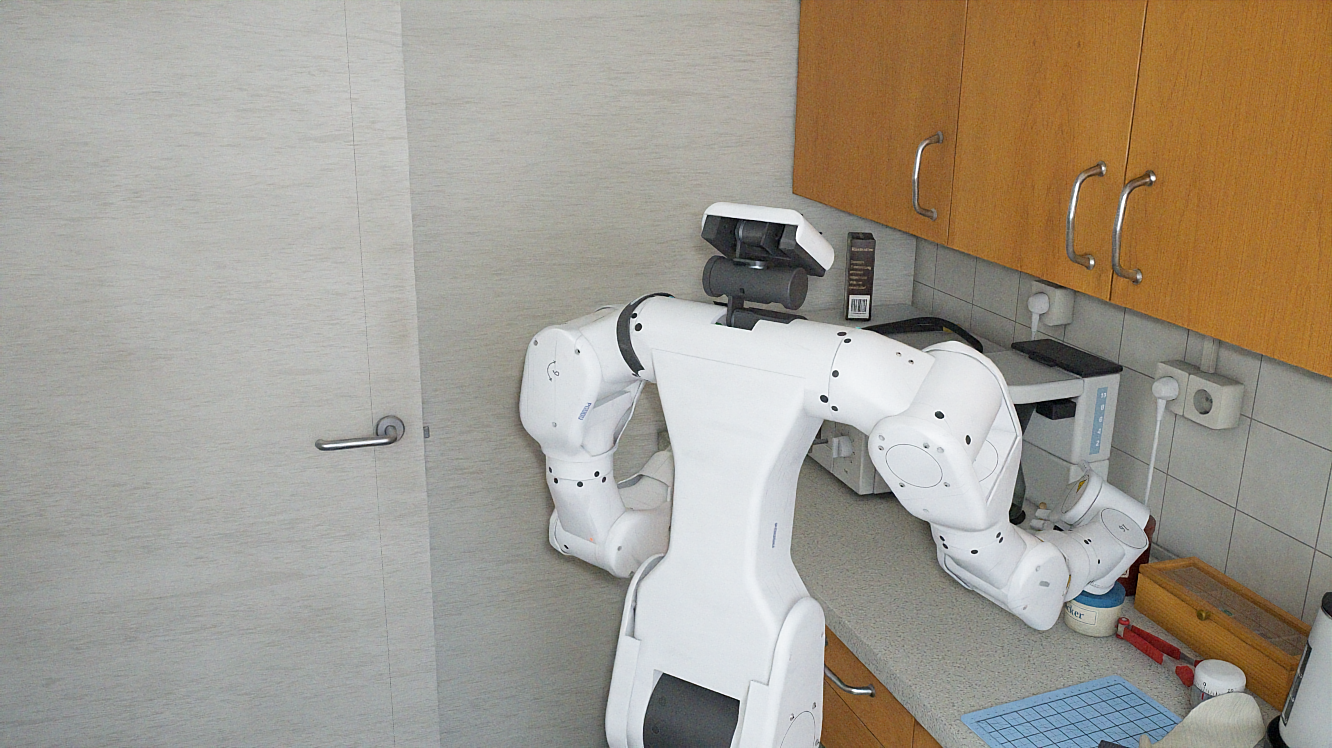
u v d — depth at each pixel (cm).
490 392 239.5
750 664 129.9
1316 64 124.1
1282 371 171.4
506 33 220.1
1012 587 132.8
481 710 260.3
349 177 198.6
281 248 198.6
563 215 234.1
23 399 193.0
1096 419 197.9
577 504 147.2
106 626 208.2
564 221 234.5
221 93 188.8
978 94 181.7
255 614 216.1
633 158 235.6
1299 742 140.7
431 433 237.7
